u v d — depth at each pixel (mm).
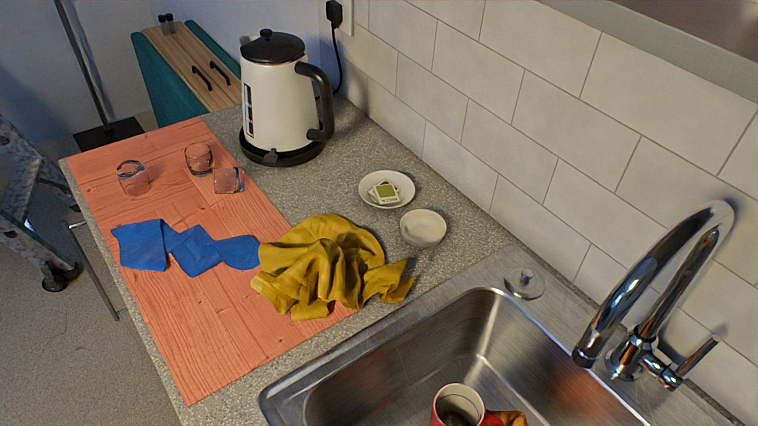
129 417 1597
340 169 1061
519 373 891
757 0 308
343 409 807
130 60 2568
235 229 923
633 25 296
